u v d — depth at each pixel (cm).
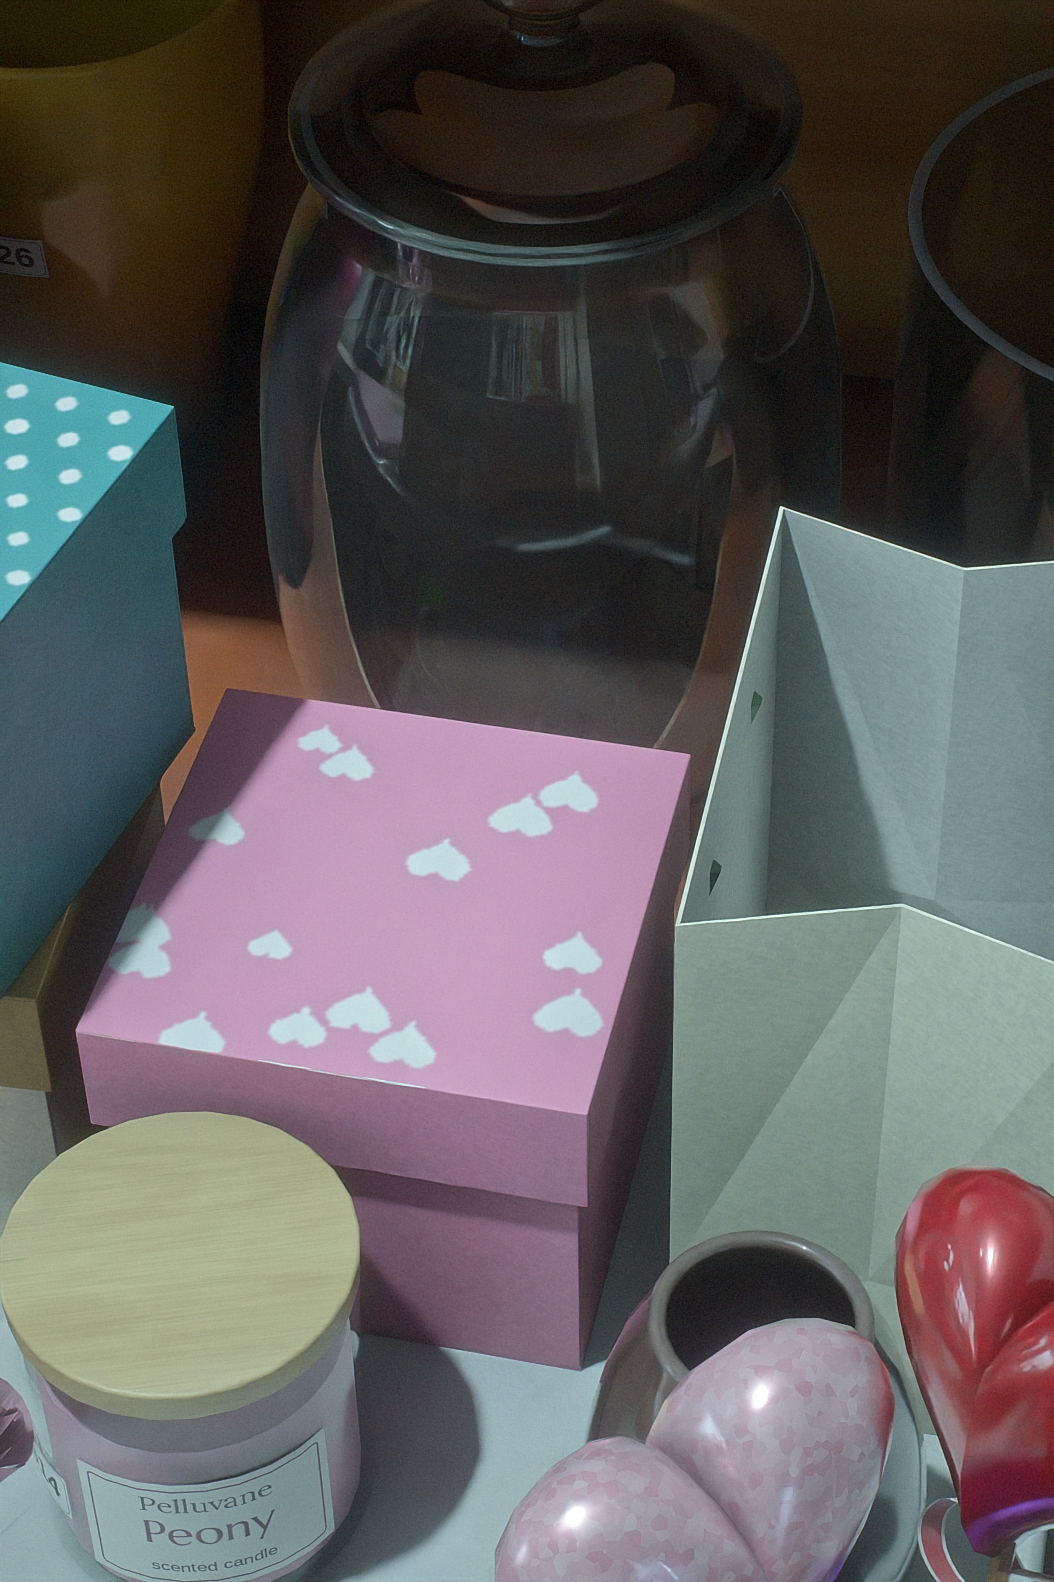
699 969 65.4
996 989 64.7
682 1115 68.3
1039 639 73.5
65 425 70.3
